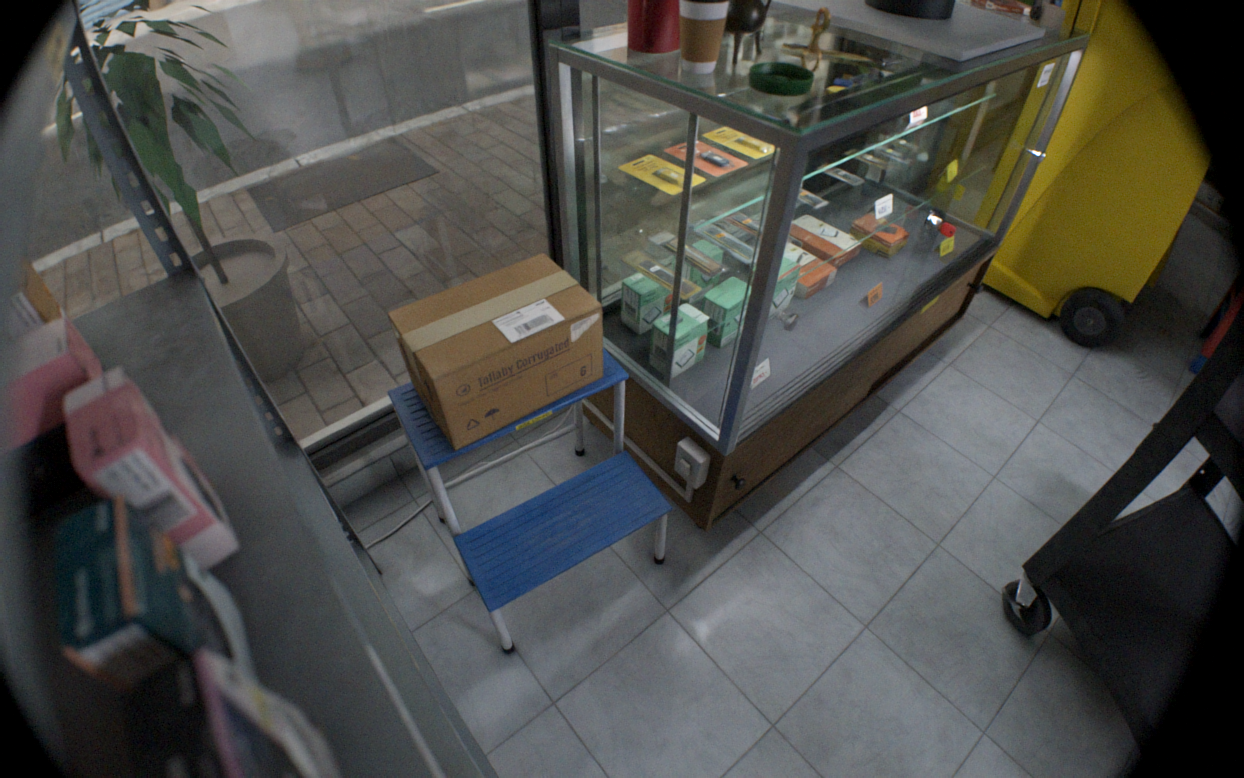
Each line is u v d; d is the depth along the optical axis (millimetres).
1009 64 899
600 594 1237
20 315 461
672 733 1041
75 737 316
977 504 1362
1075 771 925
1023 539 1288
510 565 1042
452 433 906
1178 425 731
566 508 1123
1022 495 1373
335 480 1346
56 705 329
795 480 1430
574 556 1054
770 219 721
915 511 1357
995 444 1489
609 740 1035
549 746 1030
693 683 1104
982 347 1758
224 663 247
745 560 1284
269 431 919
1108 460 1435
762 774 985
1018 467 1433
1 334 93
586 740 1036
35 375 383
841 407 1416
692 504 1259
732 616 1196
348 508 1399
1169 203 1371
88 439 320
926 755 986
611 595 1235
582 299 936
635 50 834
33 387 386
